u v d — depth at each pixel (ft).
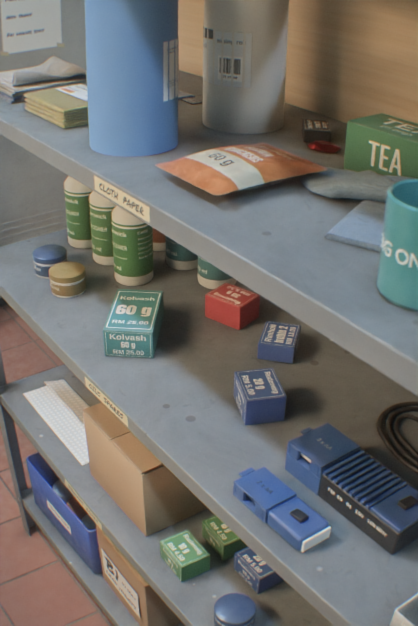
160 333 3.933
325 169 2.752
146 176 2.798
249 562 3.793
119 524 4.211
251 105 3.227
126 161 2.951
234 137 3.248
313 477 2.877
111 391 3.487
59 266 4.285
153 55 2.800
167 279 4.452
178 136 3.251
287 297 2.085
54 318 4.050
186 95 3.859
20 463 5.823
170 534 4.153
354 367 3.679
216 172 2.609
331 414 3.353
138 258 4.278
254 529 2.737
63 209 9.140
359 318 1.914
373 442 3.179
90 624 5.331
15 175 8.530
